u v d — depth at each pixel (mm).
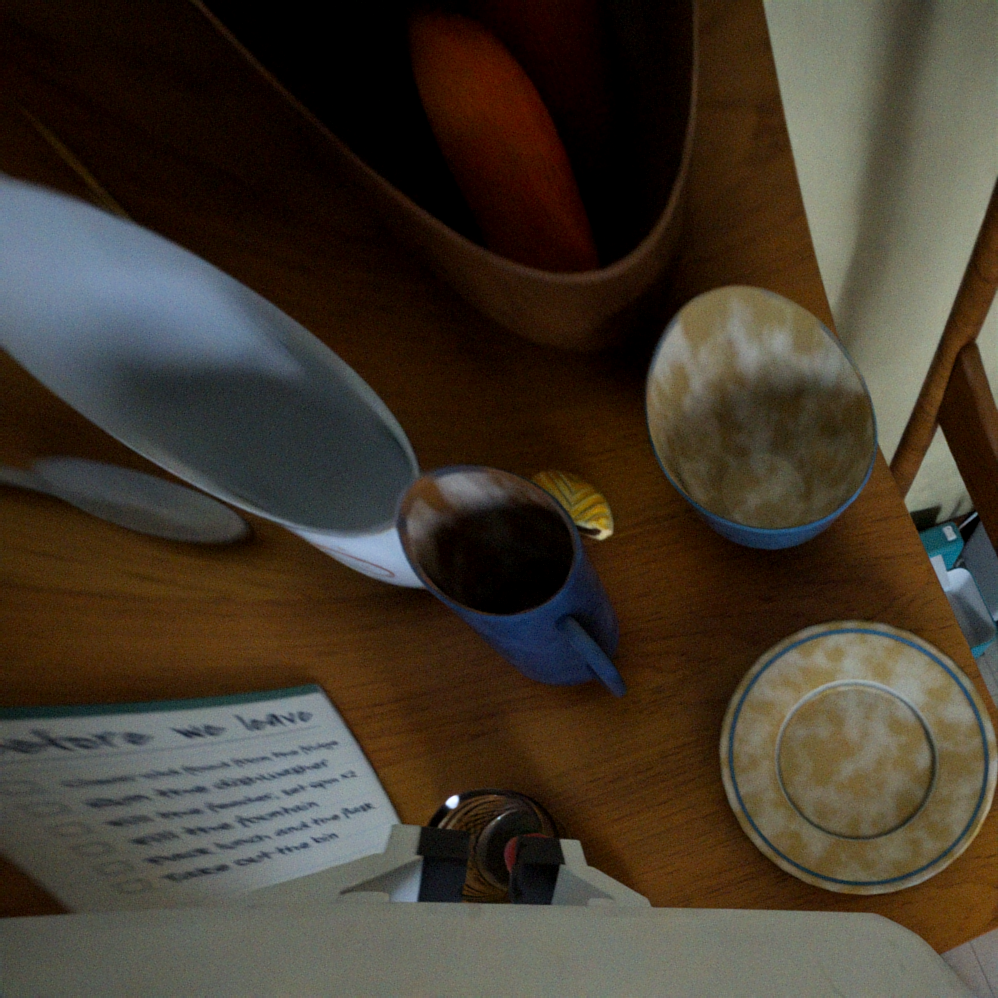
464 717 367
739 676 392
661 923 108
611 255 411
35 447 365
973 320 504
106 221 306
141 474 360
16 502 360
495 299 349
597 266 380
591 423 403
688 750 381
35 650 352
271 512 326
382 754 358
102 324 312
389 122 384
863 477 354
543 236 361
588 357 408
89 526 361
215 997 69
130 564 360
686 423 379
